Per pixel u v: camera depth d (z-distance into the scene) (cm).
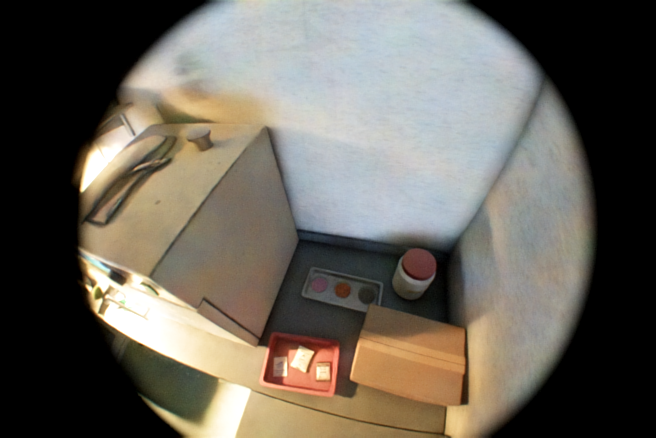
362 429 60.3
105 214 39.6
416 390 53.7
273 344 75.4
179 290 38.3
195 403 130.6
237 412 128.9
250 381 69.1
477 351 54.1
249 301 64.9
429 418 60.9
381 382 55.4
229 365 72.1
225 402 132.3
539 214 39.7
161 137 55.5
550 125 37.3
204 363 72.3
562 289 30.7
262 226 66.3
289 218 86.1
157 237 36.7
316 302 85.6
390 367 57.5
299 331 79.2
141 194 44.1
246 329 66.7
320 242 102.4
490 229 59.6
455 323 72.0
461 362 57.0
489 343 49.5
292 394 66.8
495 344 46.9
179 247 37.3
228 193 48.7
